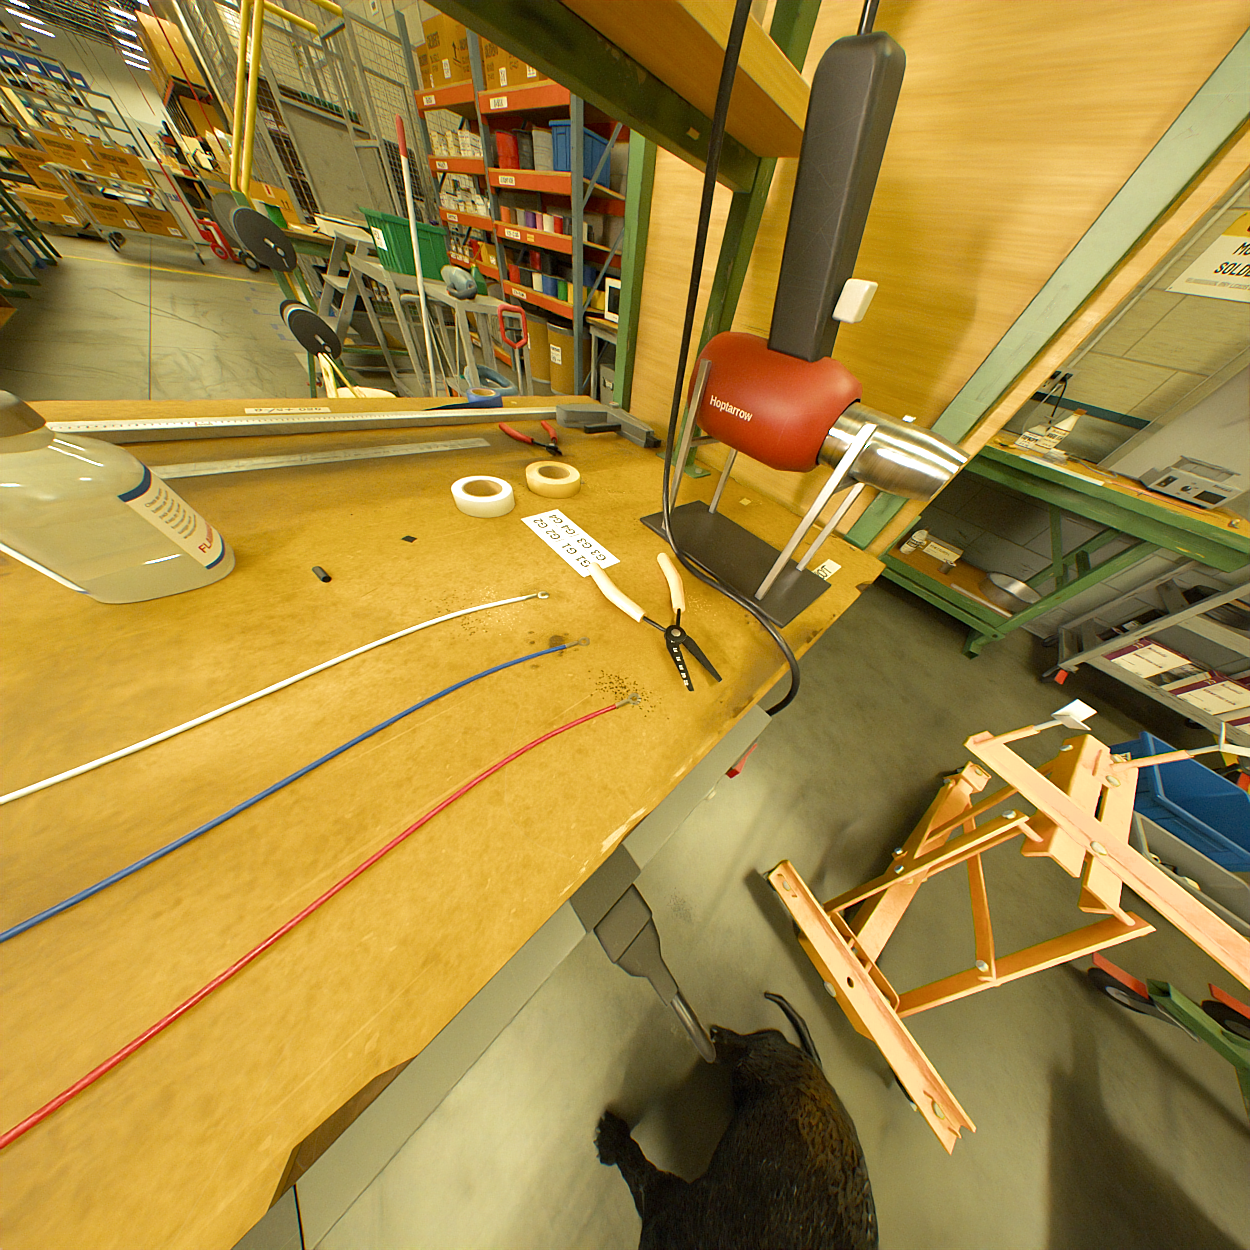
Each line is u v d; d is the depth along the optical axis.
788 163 0.366
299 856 0.136
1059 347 0.292
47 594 0.192
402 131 1.227
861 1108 0.637
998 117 0.266
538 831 0.157
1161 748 1.213
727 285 0.350
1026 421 1.549
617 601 0.263
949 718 1.377
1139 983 0.773
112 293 3.169
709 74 0.197
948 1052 0.710
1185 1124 0.701
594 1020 0.651
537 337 3.476
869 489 0.447
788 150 0.261
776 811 0.990
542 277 2.952
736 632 0.278
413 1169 0.516
